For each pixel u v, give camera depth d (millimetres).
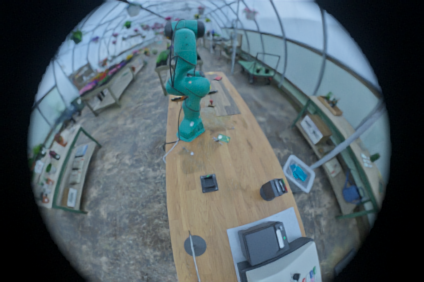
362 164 693
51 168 744
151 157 1743
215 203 564
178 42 375
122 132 2080
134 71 3627
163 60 2103
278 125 2077
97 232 1025
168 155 726
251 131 823
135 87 3244
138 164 1674
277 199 554
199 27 380
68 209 835
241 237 407
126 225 1158
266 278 220
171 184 622
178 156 721
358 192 842
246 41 3539
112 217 1190
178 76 493
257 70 2643
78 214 1110
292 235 430
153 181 1526
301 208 1228
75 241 835
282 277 210
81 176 1311
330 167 1276
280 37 1804
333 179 1206
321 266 687
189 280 341
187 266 384
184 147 741
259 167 666
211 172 660
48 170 697
